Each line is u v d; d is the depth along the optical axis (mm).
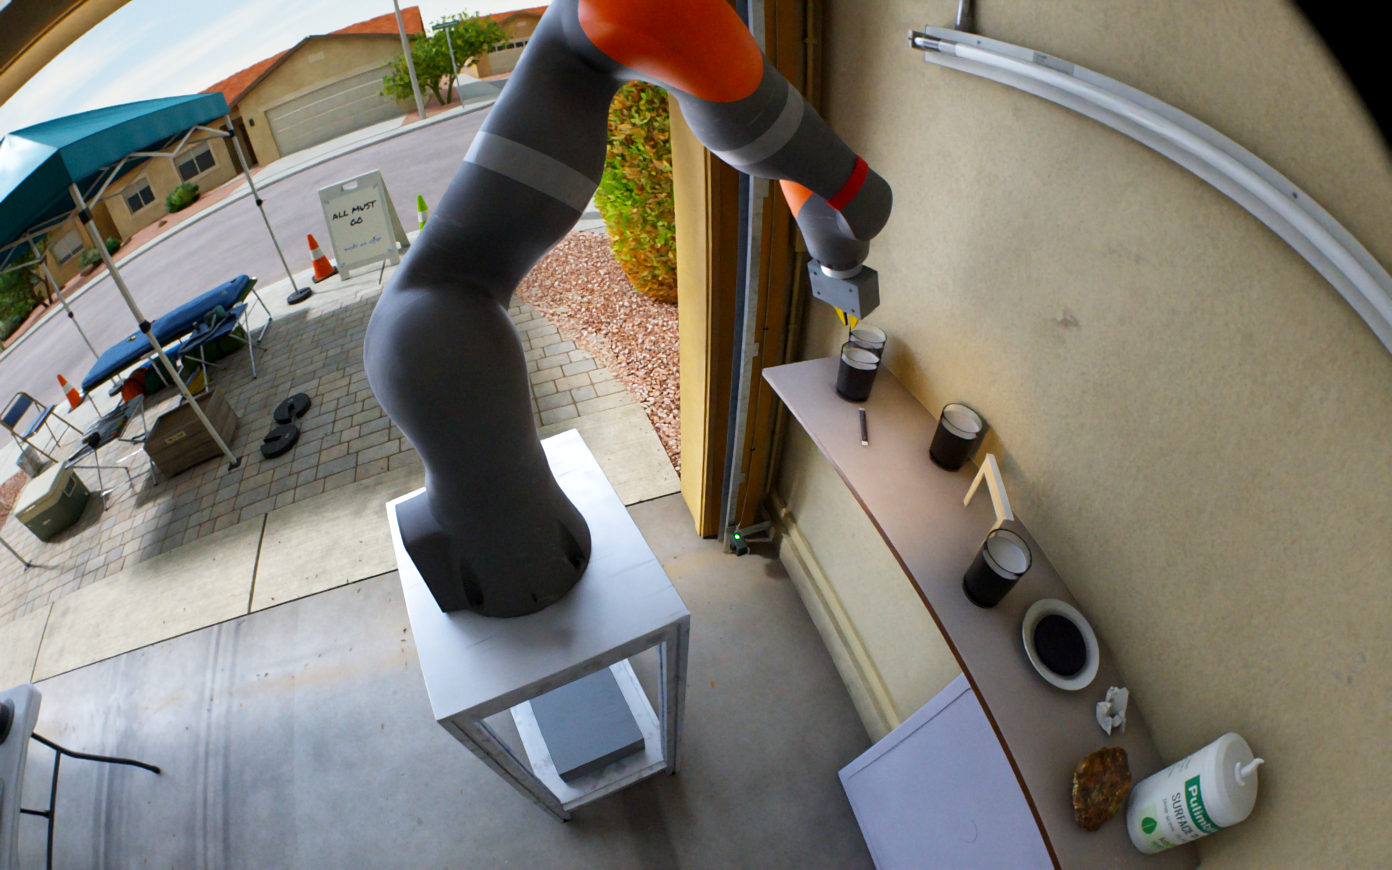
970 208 634
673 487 2165
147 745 1670
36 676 1923
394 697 1743
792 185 602
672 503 2116
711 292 1207
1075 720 560
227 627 1990
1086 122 344
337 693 1768
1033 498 727
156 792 1546
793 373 1044
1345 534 165
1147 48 180
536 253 496
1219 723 375
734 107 418
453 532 687
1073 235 468
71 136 1184
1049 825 489
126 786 1556
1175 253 319
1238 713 342
